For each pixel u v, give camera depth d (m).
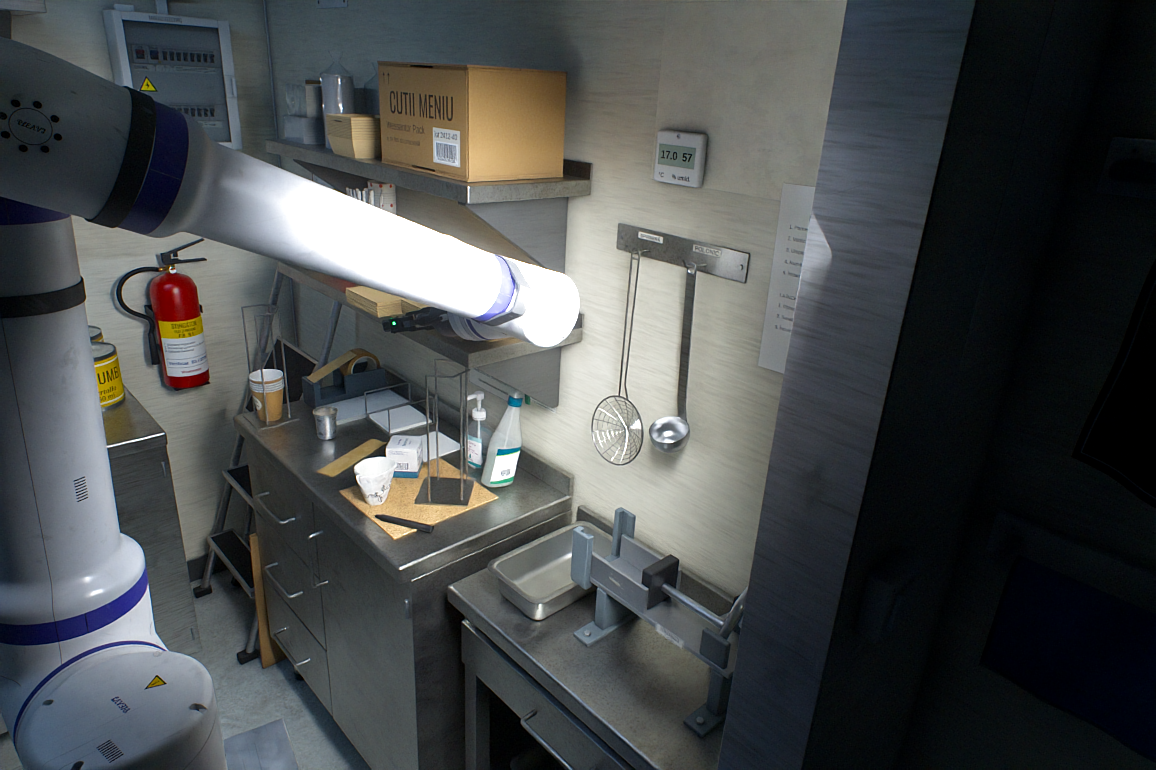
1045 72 0.718
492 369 1.503
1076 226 0.877
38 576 0.760
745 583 1.382
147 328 2.364
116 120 0.575
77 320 0.726
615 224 1.422
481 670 1.495
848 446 0.729
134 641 0.819
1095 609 0.863
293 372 2.368
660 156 1.281
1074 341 0.905
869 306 0.682
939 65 0.594
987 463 1.012
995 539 1.010
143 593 0.849
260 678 2.319
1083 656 0.882
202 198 0.638
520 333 0.963
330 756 2.071
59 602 0.763
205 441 2.604
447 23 1.663
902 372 0.710
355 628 1.725
